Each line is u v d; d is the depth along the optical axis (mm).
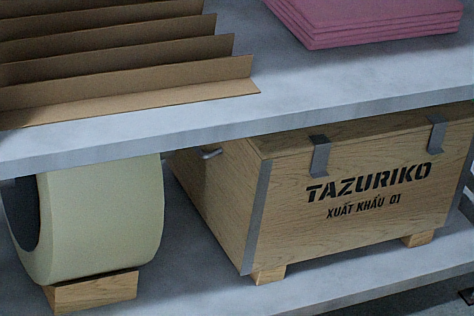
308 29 1533
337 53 1545
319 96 1443
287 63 1502
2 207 1770
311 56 1527
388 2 1595
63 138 1286
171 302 1646
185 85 1413
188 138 1347
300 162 1568
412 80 1514
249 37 1547
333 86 1469
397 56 1564
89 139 1292
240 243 1647
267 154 1528
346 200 1671
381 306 1878
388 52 1570
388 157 1653
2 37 1434
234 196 1638
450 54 1594
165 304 1641
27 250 1556
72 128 1306
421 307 1889
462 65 1572
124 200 1471
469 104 1719
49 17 1448
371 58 1548
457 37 1643
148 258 1577
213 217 1726
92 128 1311
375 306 1876
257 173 1551
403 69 1536
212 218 1731
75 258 1487
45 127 1299
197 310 1640
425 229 1818
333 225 1695
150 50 1423
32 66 1351
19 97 1307
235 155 1609
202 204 1759
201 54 1467
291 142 1560
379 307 1875
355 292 1723
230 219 1666
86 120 1323
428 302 1902
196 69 1404
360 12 1554
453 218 1835
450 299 1916
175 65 1384
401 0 1607
